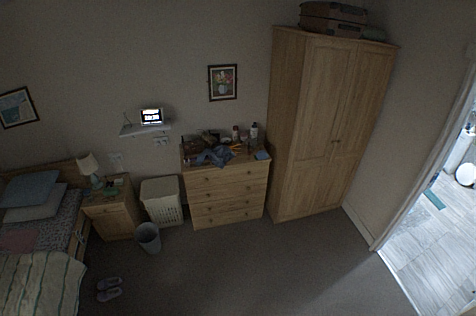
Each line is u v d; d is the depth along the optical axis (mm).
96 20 1317
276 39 1664
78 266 1459
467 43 892
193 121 2063
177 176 2307
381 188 1949
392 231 1883
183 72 1760
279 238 2294
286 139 1831
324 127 1738
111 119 1830
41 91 1477
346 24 1081
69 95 1585
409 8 1228
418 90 1377
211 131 2177
